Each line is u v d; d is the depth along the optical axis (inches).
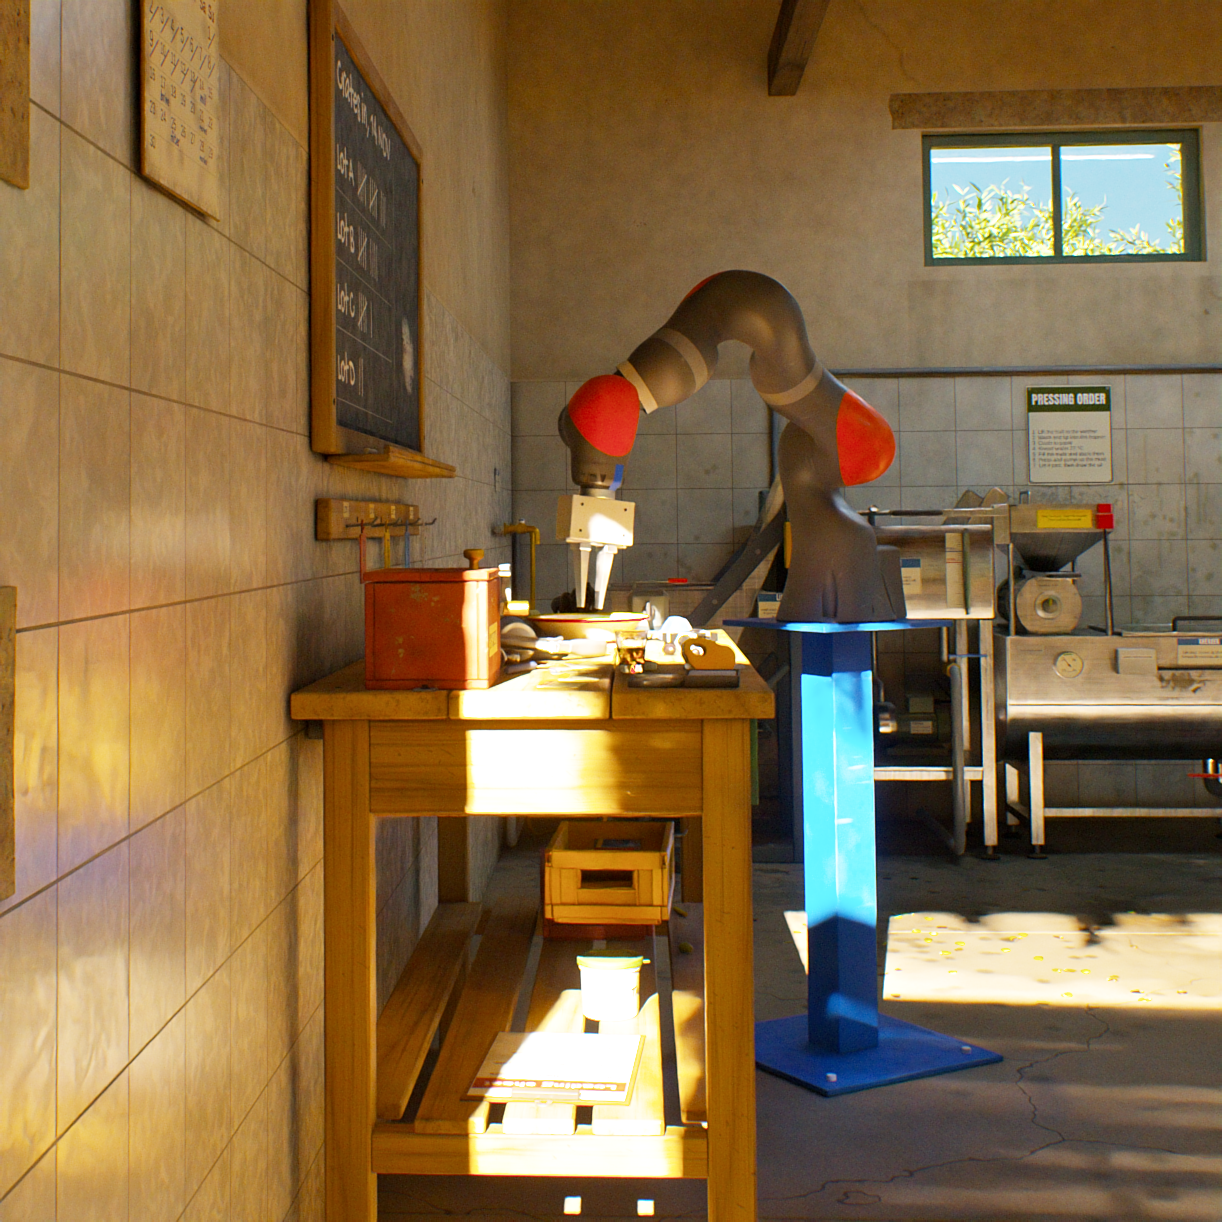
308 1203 95.93
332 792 92.26
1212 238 255.40
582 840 127.21
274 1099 87.43
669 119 261.56
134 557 64.24
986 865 220.69
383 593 92.82
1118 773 252.40
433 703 90.98
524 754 91.91
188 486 72.13
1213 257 255.25
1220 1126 125.22
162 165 67.03
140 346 65.37
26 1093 52.29
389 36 135.14
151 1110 65.55
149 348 66.58
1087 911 194.28
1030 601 231.28
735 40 261.45
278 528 90.18
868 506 256.62
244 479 82.48
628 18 262.73
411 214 138.25
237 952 79.83
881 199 258.87
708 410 258.84
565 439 131.65
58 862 55.42
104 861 60.18
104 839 60.22
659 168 261.31
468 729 92.17
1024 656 225.57
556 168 262.26
